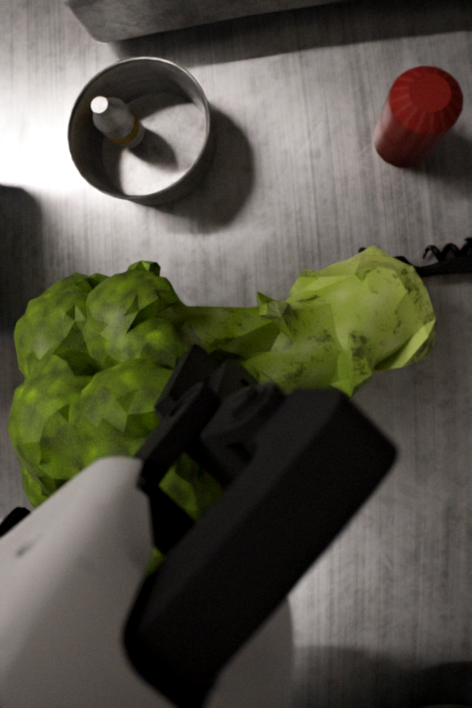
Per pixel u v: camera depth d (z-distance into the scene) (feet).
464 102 0.799
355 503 0.223
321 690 0.831
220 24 0.938
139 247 0.974
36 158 1.050
